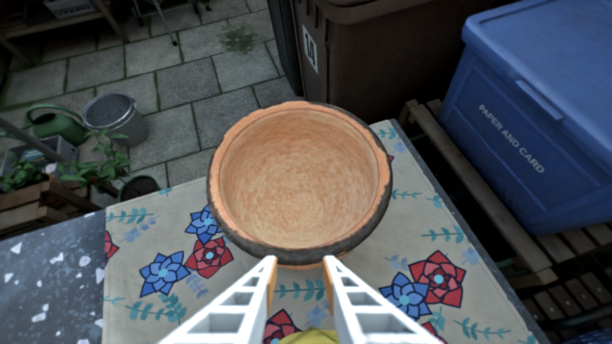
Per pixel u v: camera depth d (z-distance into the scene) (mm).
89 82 2101
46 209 1060
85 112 1607
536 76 594
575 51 633
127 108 1767
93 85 2082
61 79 2136
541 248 765
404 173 684
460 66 787
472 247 586
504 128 719
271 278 111
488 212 813
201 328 76
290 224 623
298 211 638
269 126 545
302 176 651
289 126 572
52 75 2165
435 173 1332
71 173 1686
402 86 1125
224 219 415
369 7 714
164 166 1679
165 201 683
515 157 720
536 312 824
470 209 1358
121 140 1686
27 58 2178
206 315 79
